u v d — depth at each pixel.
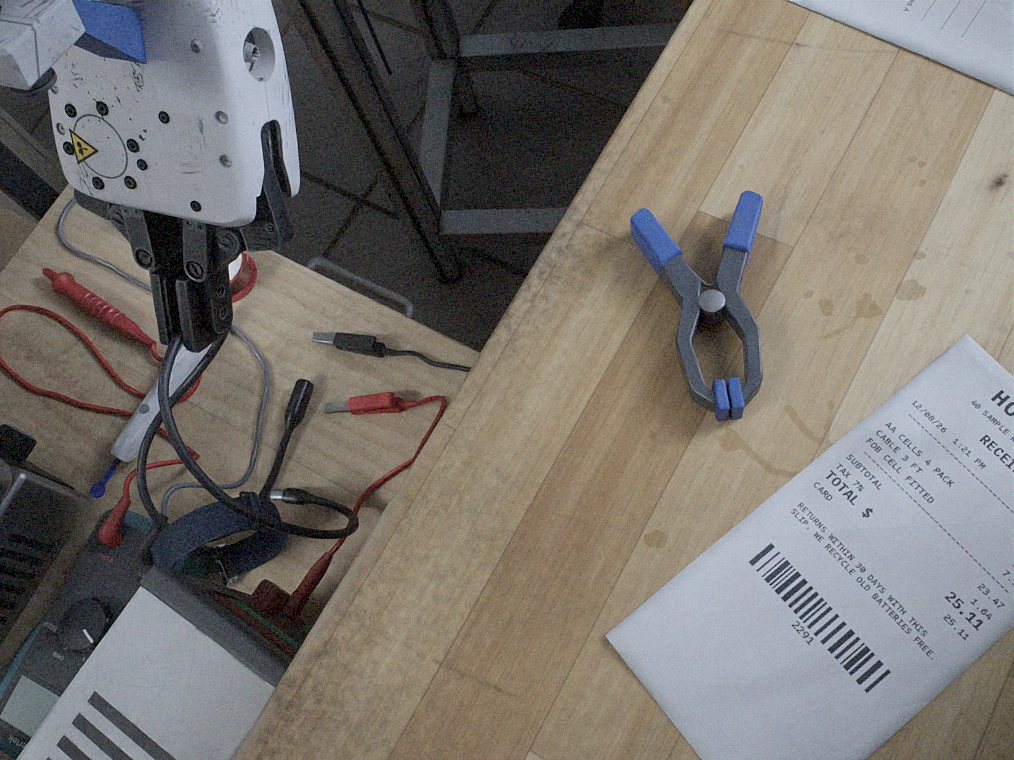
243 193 0.391
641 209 0.357
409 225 1.151
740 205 0.350
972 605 0.300
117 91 0.379
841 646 0.302
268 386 0.612
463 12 1.471
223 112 0.373
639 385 0.345
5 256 0.969
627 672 0.310
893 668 0.297
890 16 0.384
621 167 0.381
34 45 0.304
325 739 0.319
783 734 0.296
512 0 1.463
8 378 0.653
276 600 0.481
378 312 0.623
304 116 1.450
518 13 1.452
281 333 0.630
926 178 0.356
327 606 0.336
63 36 0.315
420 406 0.593
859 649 0.301
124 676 0.406
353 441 0.592
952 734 0.288
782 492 0.322
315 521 0.577
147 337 0.637
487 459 0.345
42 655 0.536
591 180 0.381
